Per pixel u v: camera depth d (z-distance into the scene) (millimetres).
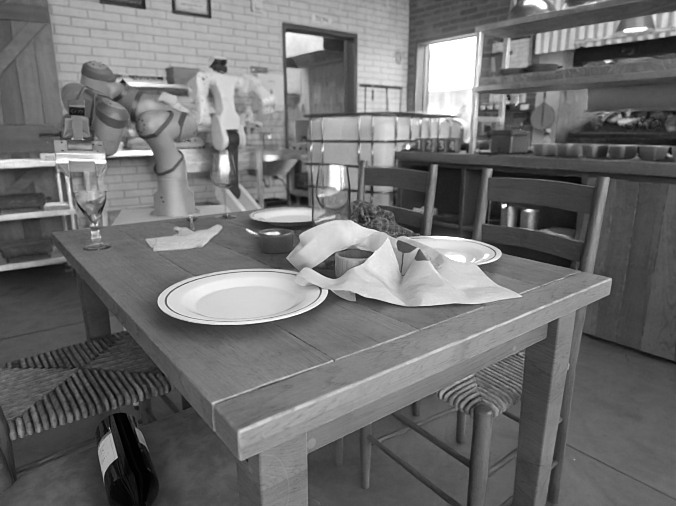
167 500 762
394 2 5542
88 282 992
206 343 642
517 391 1085
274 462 544
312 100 7515
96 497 768
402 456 1555
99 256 1097
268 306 758
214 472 826
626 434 1659
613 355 2250
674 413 1781
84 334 2503
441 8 5341
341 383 540
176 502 758
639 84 2291
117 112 1492
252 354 610
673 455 1548
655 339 2188
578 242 1201
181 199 1815
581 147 2511
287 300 785
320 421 517
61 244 1234
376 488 1415
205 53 4335
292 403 500
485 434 994
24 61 3415
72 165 1356
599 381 2015
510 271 970
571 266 2452
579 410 1806
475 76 2723
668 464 1506
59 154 1326
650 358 2217
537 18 2378
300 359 597
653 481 1433
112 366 1185
